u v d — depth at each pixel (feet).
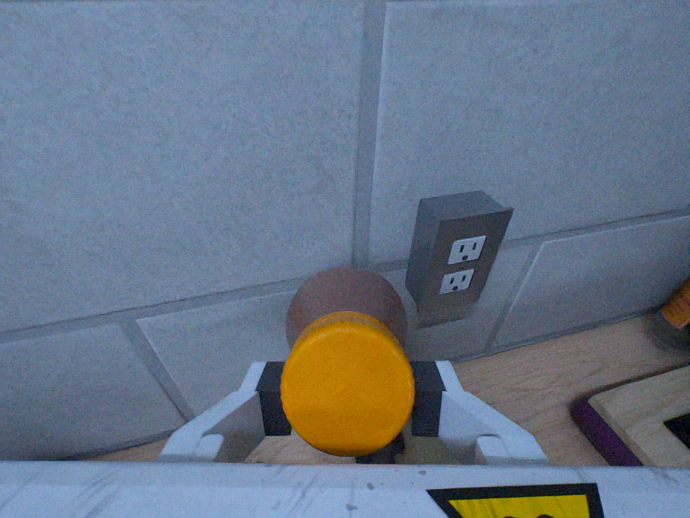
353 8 0.647
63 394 1.109
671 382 1.403
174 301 0.989
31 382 1.037
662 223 1.421
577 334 1.839
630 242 1.449
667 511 0.179
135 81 0.628
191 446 0.259
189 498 0.194
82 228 0.776
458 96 0.817
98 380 1.111
